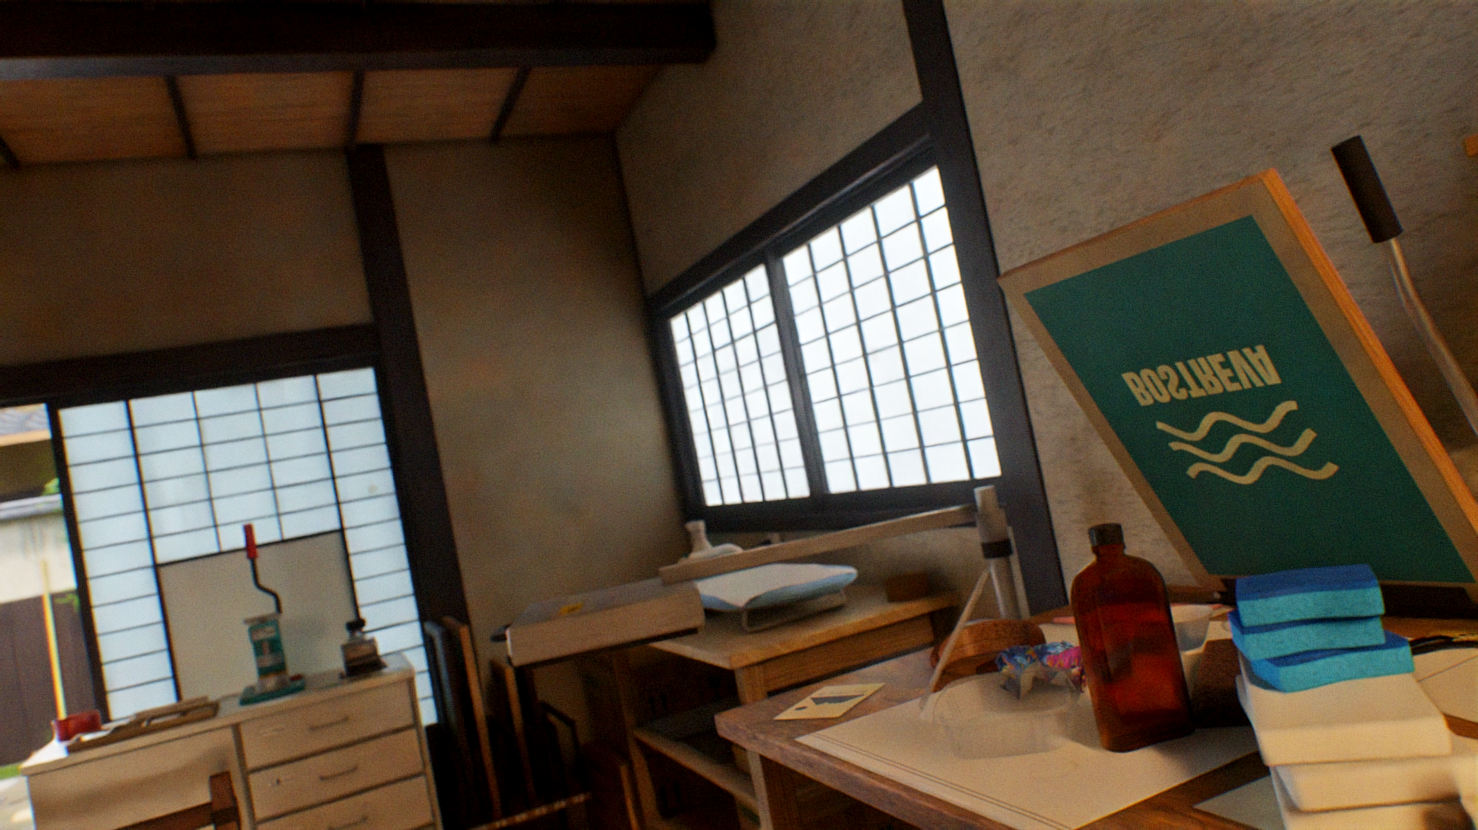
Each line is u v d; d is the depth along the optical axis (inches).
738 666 81.42
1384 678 31.10
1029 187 74.14
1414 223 50.03
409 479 135.46
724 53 115.35
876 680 57.56
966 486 91.06
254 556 121.58
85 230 124.93
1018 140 74.40
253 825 107.54
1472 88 46.73
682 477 149.63
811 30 97.75
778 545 73.40
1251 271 43.70
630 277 151.51
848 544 73.90
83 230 124.84
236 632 126.91
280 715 109.19
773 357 121.01
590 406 146.72
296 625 129.70
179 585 125.07
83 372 122.10
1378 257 51.91
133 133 120.74
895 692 54.15
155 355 125.37
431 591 134.86
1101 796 34.79
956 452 93.20
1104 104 66.56
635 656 126.16
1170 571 67.83
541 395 144.09
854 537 73.98
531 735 119.71
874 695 54.38
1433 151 48.70
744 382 129.66
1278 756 28.78
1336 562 50.39
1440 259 49.20
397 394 136.16
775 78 105.62
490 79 125.87
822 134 98.98
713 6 115.97
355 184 137.25
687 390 148.18
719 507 141.69
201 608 125.71
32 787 99.78
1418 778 27.35
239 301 130.87
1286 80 54.88
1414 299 40.39
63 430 122.42
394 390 136.07
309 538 131.52
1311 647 31.71
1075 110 68.92
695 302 137.63
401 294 137.92
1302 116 54.39
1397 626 48.01
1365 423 44.13
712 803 118.67
